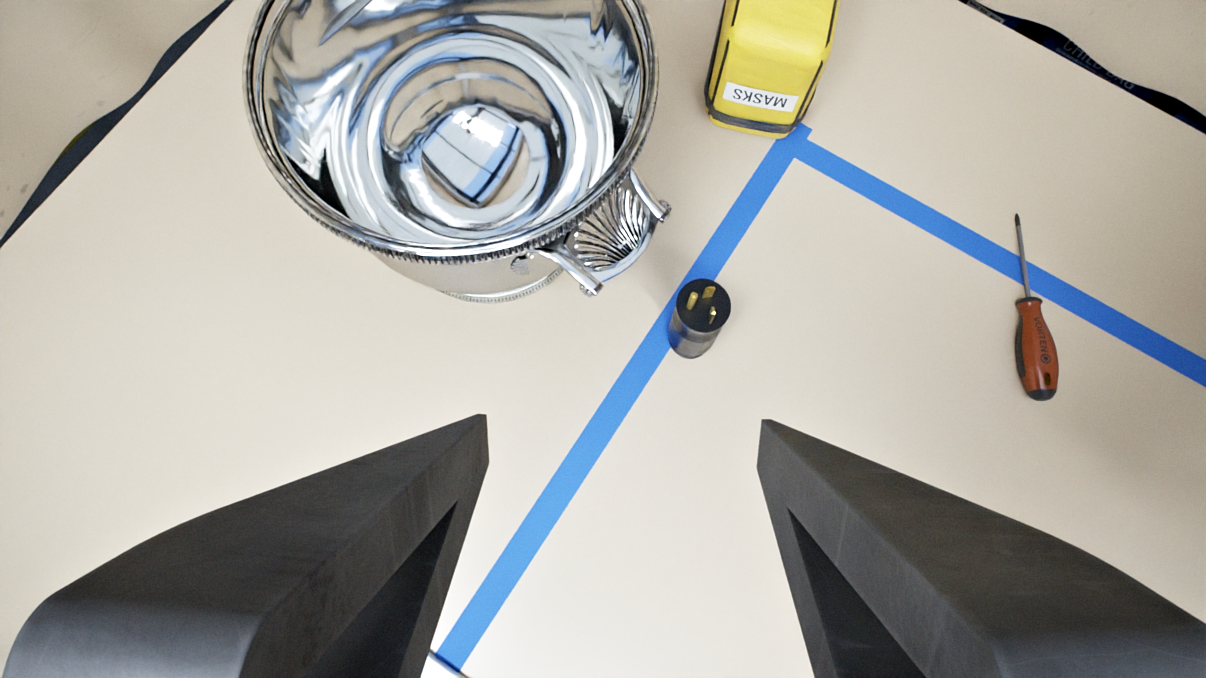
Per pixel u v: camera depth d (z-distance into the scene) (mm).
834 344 641
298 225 656
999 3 722
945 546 89
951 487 613
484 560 590
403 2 554
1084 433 627
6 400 612
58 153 666
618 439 616
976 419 628
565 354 633
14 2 558
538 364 630
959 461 619
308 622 80
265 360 625
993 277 660
